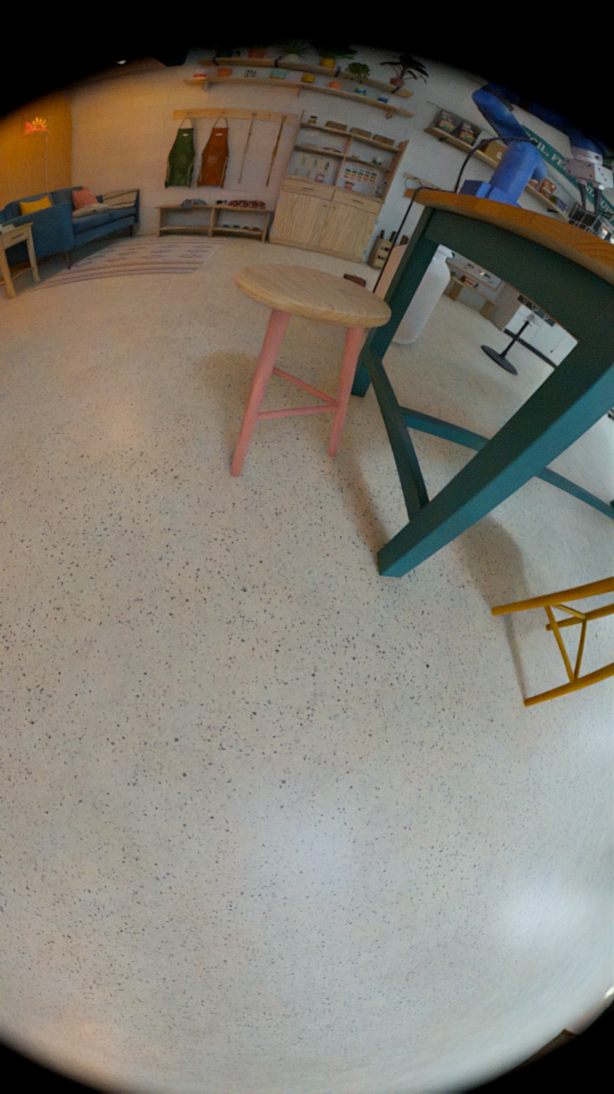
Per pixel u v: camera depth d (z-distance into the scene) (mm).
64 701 493
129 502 675
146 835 432
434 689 656
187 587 632
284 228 1895
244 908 402
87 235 1180
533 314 1310
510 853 513
